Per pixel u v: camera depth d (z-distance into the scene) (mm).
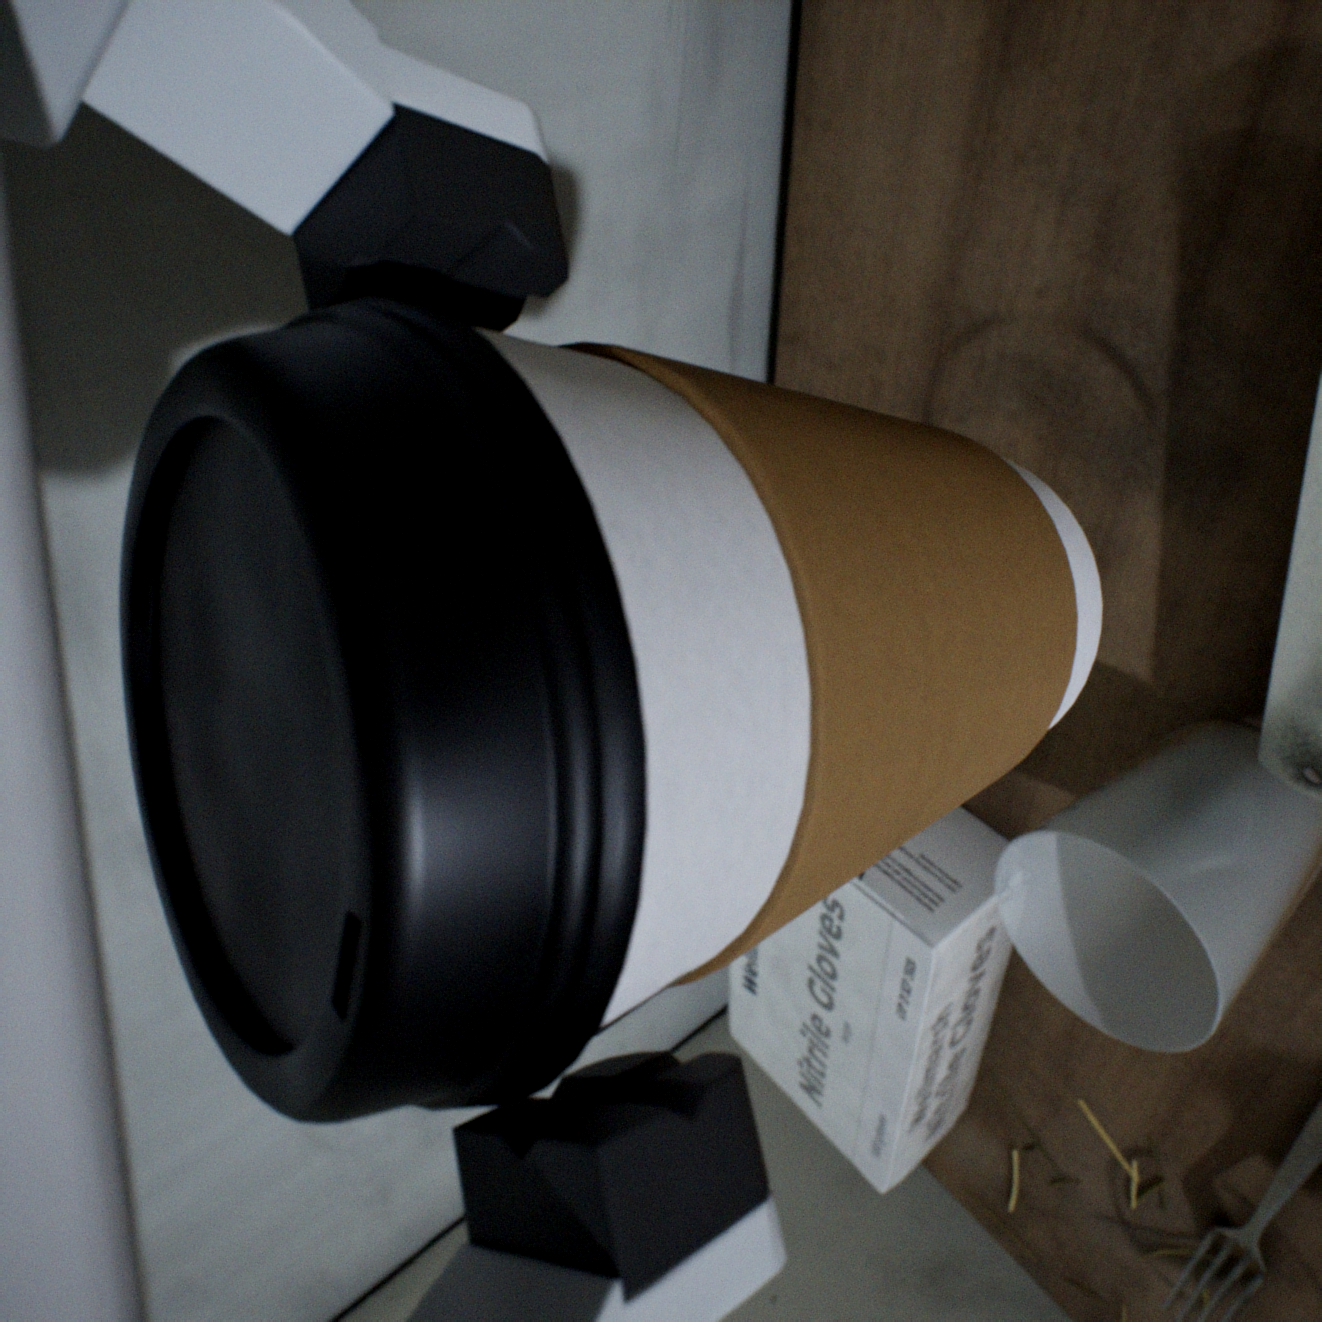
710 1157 75
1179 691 348
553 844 64
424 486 64
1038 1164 531
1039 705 119
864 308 386
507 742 62
